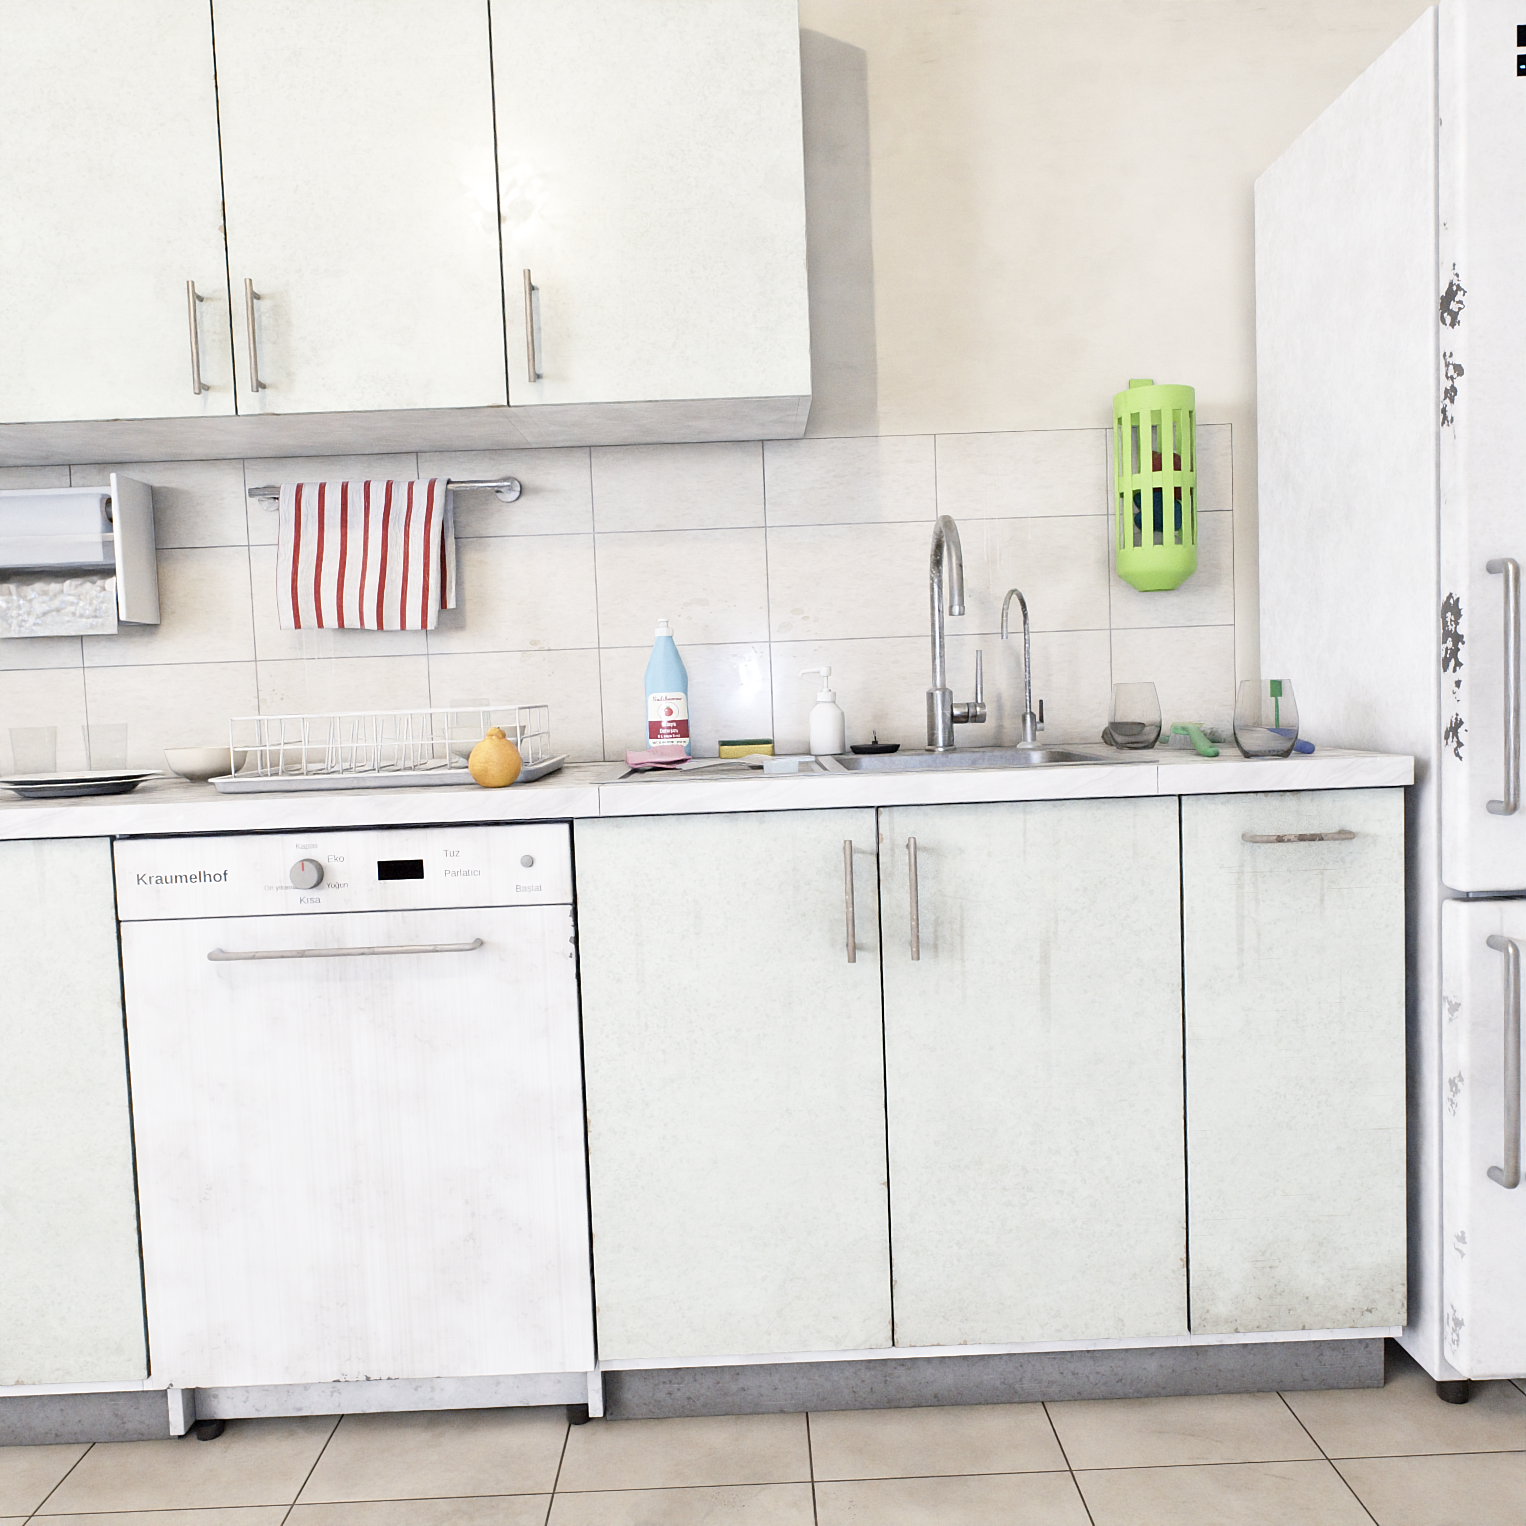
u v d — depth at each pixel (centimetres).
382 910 167.2
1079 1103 169.2
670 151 185.2
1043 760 208.5
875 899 167.2
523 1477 166.1
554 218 185.6
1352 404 184.1
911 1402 178.7
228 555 220.6
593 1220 169.3
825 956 167.5
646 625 222.3
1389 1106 169.7
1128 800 166.8
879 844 166.7
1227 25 217.2
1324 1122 169.8
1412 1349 177.1
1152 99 217.8
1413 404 167.5
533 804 163.8
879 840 166.7
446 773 176.1
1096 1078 169.0
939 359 220.0
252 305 182.4
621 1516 157.5
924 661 223.3
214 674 221.9
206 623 221.3
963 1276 170.4
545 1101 168.3
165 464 219.5
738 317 186.8
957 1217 169.9
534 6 183.7
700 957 167.3
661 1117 168.6
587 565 221.5
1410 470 168.9
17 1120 167.5
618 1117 168.5
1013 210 218.6
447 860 165.7
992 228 218.8
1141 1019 168.6
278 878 165.6
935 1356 178.3
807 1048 168.3
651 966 167.3
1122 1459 165.2
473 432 205.5
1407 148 166.6
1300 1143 169.9
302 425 195.7
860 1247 170.0
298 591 213.2
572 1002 167.5
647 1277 169.9
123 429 193.8
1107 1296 170.9
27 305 185.4
